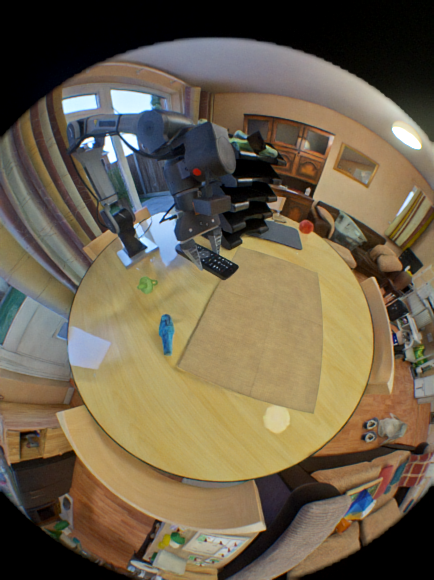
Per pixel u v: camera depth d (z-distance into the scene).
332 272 0.377
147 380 0.223
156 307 0.304
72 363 0.225
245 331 0.261
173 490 0.139
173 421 0.188
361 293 0.333
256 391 0.205
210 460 0.152
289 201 1.454
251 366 0.227
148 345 0.258
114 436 0.160
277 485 0.295
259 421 0.187
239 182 0.214
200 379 0.227
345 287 0.343
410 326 0.707
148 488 0.124
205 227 0.214
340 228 1.217
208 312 0.283
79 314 0.297
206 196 0.140
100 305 0.311
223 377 0.219
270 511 0.186
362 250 1.421
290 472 0.343
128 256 0.375
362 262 1.284
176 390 0.216
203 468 0.144
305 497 0.144
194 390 0.217
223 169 0.111
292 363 0.226
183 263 0.380
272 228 0.492
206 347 0.246
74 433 0.125
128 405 0.196
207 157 0.096
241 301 0.297
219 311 0.284
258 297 0.302
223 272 0.248
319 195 1.381
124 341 0.261
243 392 0.205
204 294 0.321
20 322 0.350
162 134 0.072
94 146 0.094
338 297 0.320
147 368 0.235
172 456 0.154
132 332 0.272
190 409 0.200
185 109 0.448
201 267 0.269
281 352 0.238
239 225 0.334
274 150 0.205
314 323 0.267
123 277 0.362
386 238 1.138
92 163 0.124
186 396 0.212
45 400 0.448
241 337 0.255
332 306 0.303
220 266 0.255
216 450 0.163
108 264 0.404
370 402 0.637
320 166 0.857
